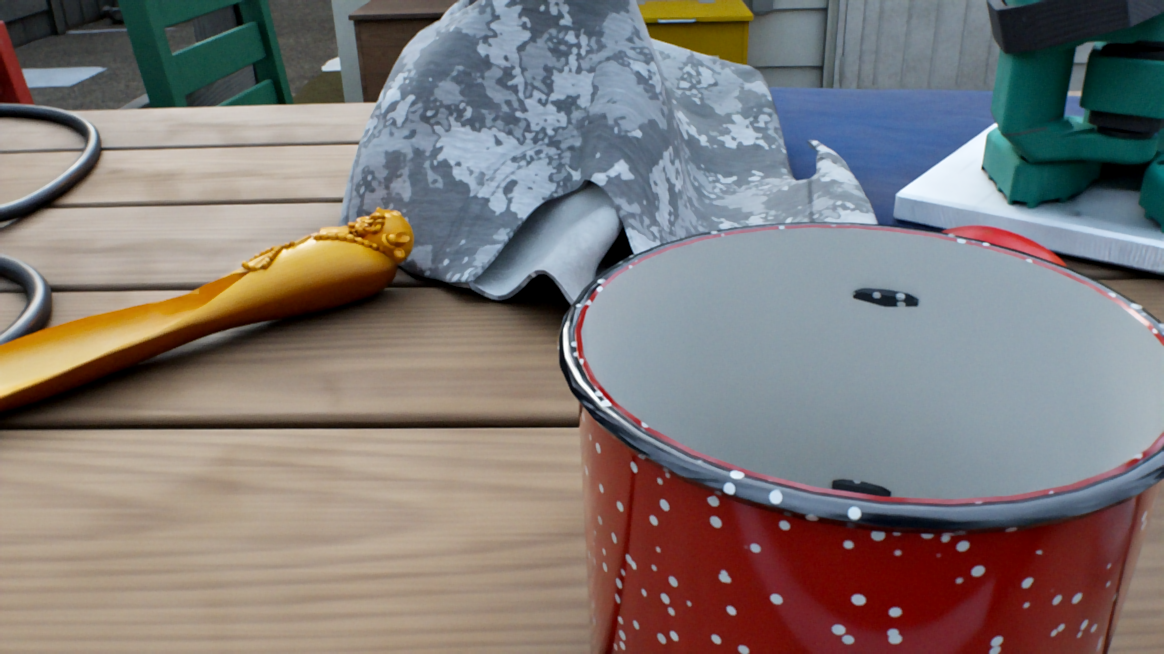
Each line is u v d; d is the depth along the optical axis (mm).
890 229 179
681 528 123
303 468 256
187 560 224
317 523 235
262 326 333
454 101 374
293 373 303
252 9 1841
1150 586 207
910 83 3776
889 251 181
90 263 390
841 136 520
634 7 390
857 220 372
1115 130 362
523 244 374
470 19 378
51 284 372
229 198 458
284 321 337
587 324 154
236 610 209
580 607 207
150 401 290
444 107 373
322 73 5011
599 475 137
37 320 330
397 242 342
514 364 304
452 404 284
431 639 200
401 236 345
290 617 206
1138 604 202
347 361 309
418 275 364
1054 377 166
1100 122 363
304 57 5384
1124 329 148
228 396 291
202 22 2130
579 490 245
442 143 372
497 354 311
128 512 241
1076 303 158
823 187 398
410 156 372
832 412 199
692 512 120
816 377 195
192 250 399
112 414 284
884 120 547
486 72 376
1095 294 154
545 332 324
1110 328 152
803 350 193
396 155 373
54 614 208
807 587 115
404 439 268
